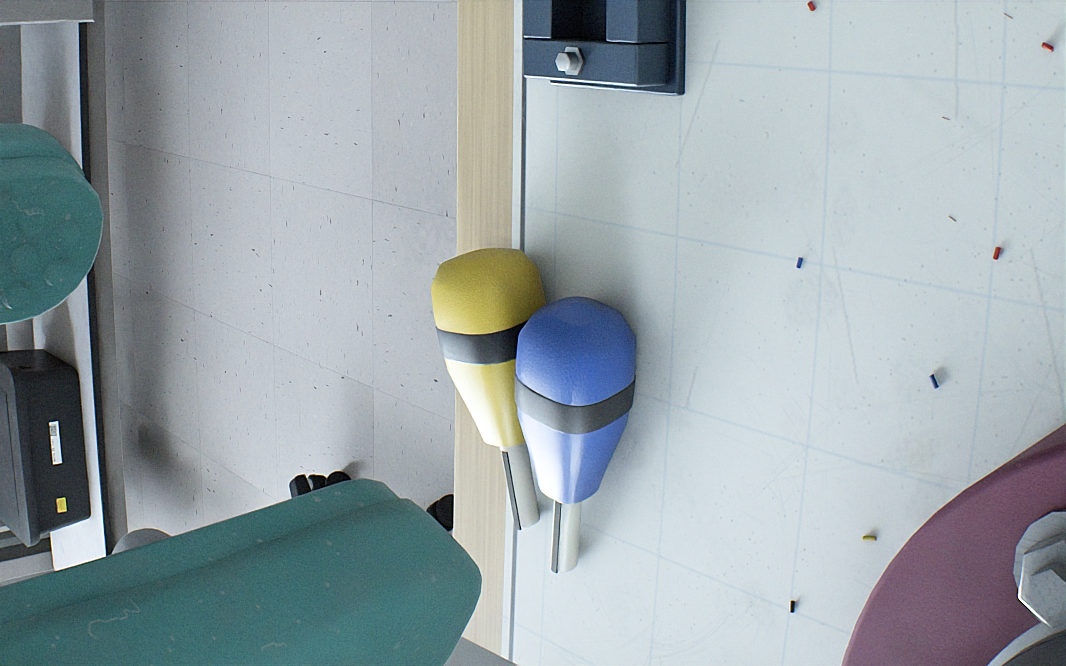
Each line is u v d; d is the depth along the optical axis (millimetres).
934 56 276
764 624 326
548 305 361
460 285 376
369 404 1962
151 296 2592
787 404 318
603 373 343
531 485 395
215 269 2347
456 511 438
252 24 2168
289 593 72
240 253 2263
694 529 347
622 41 335
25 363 2446
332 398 2049
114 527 2452
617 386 349
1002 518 220
